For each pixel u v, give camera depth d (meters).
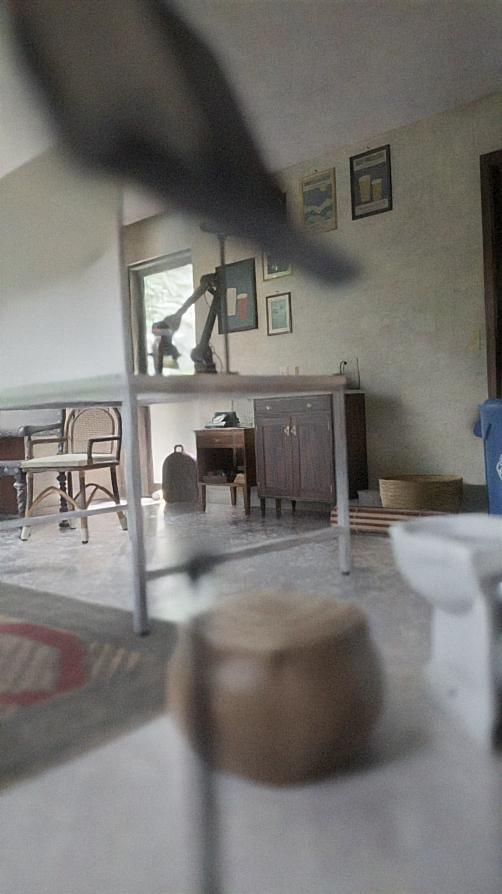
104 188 0.389
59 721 1.675
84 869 1.121
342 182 4.784
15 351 2.782
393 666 1.955
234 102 0.763
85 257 2.372
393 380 4.610
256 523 4.644
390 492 4.184
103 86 0.445
